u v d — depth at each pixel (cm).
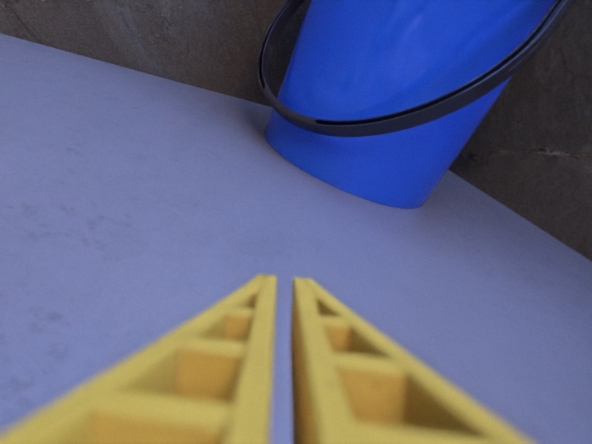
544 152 63.3
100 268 23.7
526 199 64.4
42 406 16.0
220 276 26.7
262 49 58.4
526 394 26.3
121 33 63.3
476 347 29.1
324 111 47.3
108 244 25.8
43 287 21.1
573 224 58.4
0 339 17.9
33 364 17.4
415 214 49.4
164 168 38.0
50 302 20.5
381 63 43.1
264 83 55.0
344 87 45.5
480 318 32.8
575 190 58.9
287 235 34.4
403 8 41.0
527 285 41.7
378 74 43.5
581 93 60.3
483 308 34.4
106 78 56.9
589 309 41.5
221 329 6.1
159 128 46.6
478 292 36.7
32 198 27.4
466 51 41.1
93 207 28.8
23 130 35.5
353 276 32.1
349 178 47.6
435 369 25.6
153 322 21.5
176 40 65.7
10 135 34.0
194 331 5.3
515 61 36.9
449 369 26.0
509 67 37.0
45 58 55.8
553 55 64.6
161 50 65.8
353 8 43.9
